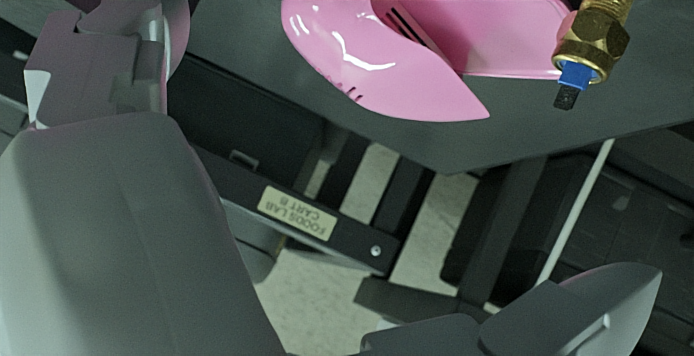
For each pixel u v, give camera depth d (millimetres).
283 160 991
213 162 875
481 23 390
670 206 976
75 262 134
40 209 141
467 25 396
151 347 128
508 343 165
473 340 165
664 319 966
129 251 137
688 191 947
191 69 999
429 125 674
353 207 1576
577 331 170
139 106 192
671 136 902
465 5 378
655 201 970
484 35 401
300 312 1550
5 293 143
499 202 885
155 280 134
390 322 1170
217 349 131
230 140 991
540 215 995
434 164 807
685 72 381
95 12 215
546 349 165
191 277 137
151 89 190
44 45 196
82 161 151
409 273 1586
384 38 370
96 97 176
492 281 869
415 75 382
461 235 1246
